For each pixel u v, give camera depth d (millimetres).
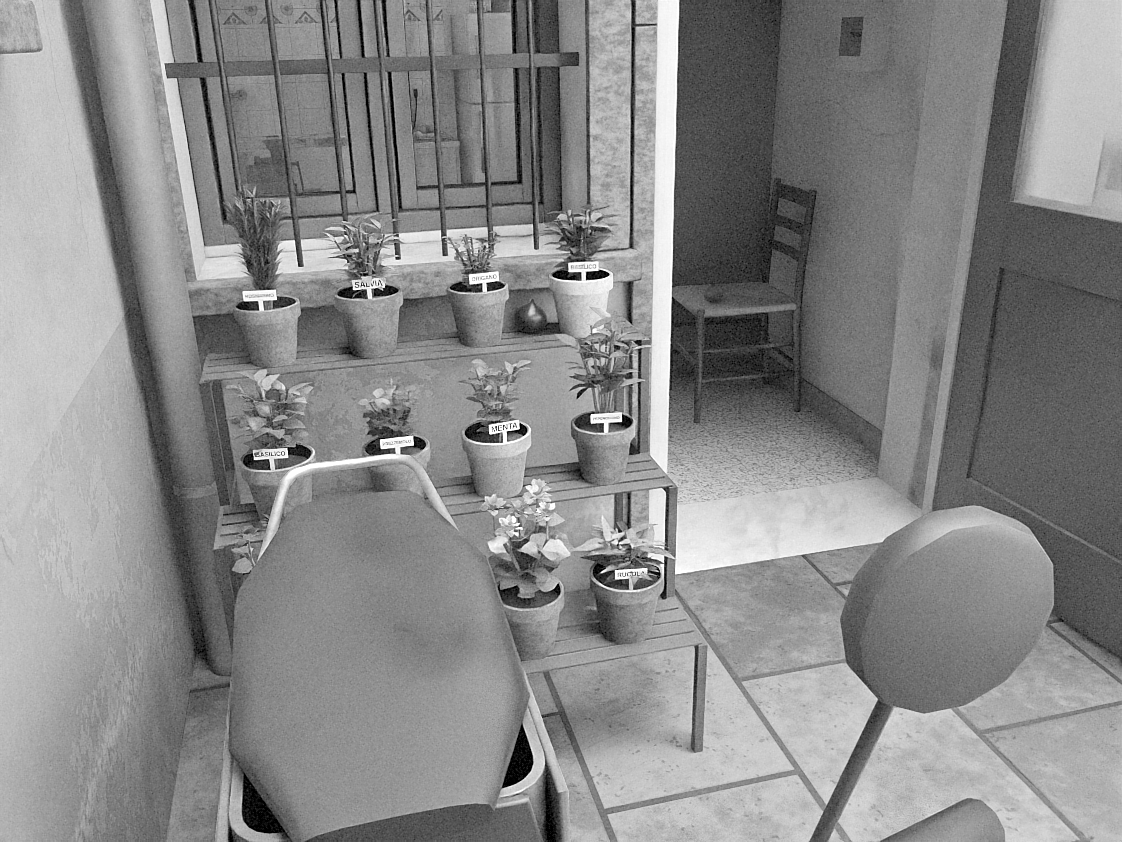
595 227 2071
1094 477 2331
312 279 2119
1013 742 2069
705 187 3966
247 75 2046
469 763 940
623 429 2050
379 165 2347
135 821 1655
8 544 1199
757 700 2218
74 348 1616
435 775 925
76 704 1400
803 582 2682
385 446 1868
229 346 2190
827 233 3633
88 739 1439
